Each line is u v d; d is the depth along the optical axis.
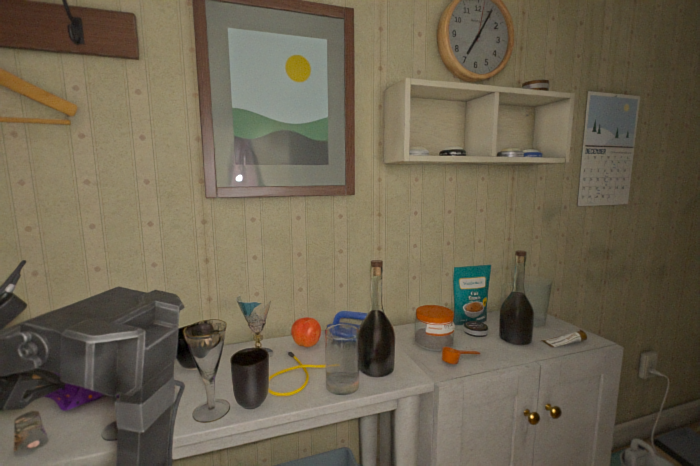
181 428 0.642
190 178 0.900
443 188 1.137
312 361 0.877
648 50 1.330
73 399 0.692
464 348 0.979
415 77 1.052
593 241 1.382
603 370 0.969
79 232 0.841
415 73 1.050
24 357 0.244
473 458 0.875
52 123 0.770
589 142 1.299
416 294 1.162
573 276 1.376
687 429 1.665
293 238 1.006
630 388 1.587
